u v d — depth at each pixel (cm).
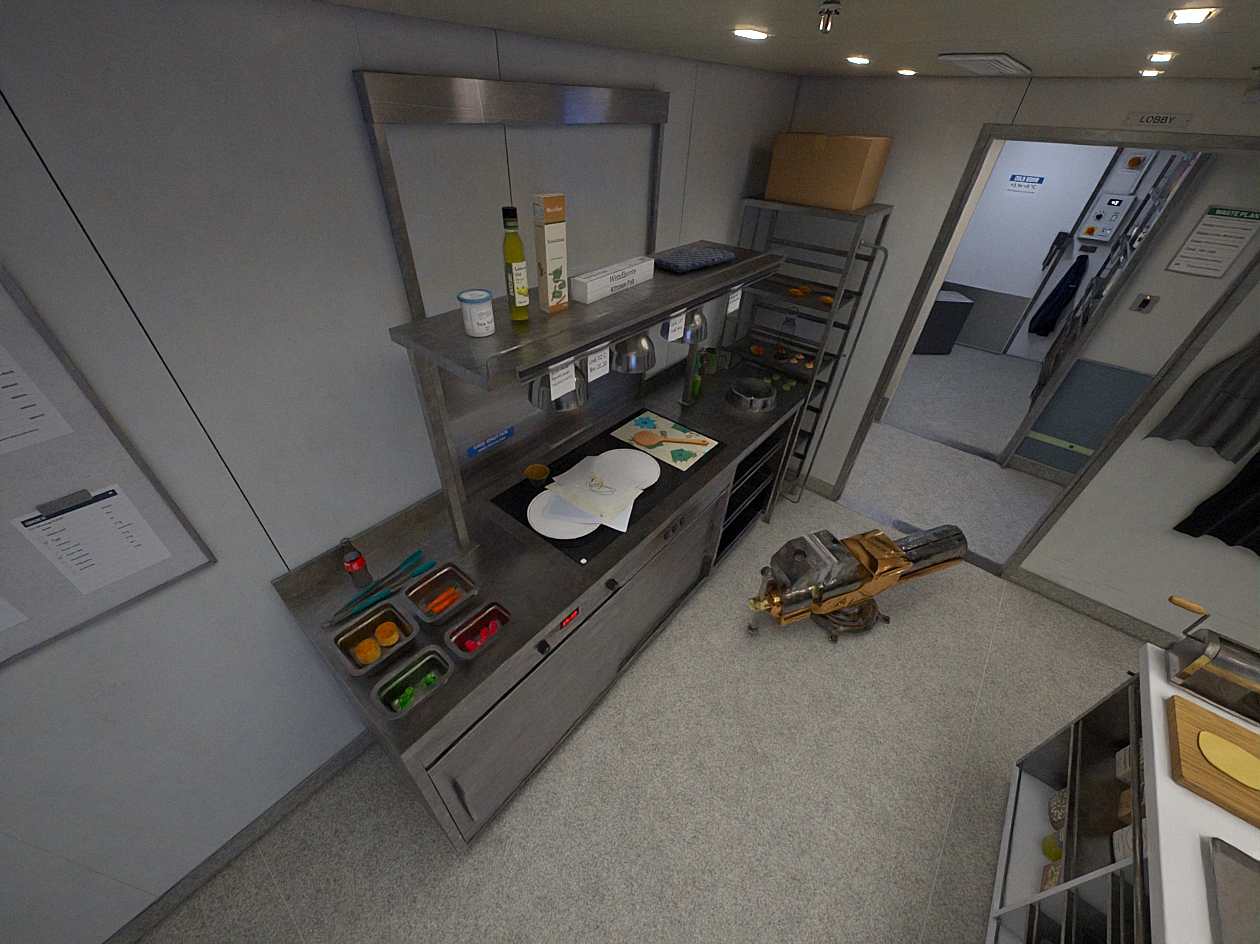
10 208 71.9
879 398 270.2
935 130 202.6
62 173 74.2
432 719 109.0
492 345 102.2
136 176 80.1
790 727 199.8
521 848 164.5
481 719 126.7
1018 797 173.8
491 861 161.5
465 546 149.9
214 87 82.6
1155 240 256.6
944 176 207.4
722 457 194.1
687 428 210.1
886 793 181.6
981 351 527.7
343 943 144.7
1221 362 179.3
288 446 117.2
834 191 198.8
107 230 80.2
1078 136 177.8
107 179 77.9
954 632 239.3
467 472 163.4
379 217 111.3
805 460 305.0
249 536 119.2
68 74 70.8
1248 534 192.8
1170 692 127.6
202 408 100.6
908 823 174.2
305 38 88.8
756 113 209.3
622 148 159.0
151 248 85.0
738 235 228.0
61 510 89.5
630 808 174.9
